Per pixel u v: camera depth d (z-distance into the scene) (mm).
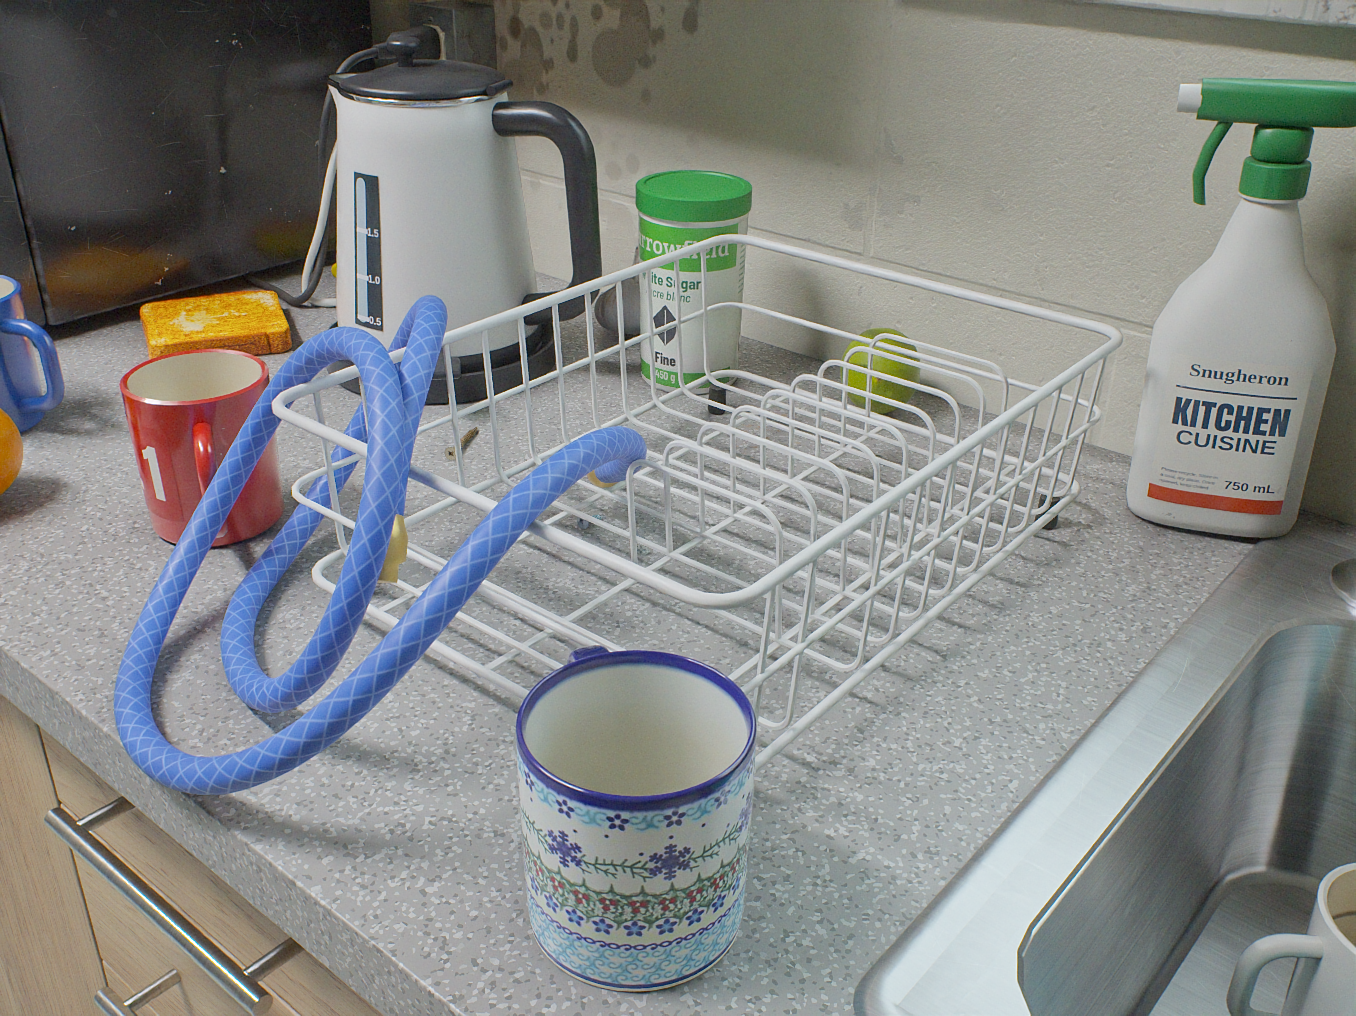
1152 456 795
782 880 541
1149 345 867
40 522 793
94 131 1018
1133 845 603
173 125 1066
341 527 716
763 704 646
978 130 891
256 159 1134
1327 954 628
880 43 916
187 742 613
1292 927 750
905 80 913
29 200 996
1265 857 784
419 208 908
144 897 672
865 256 987
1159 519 808
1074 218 869
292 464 867
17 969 1089
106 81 1012
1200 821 697
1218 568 771
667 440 911
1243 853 780
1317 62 744
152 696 643
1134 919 641
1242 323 740
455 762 603
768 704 647
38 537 777
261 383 750
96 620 701
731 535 795
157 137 1058
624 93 1084
